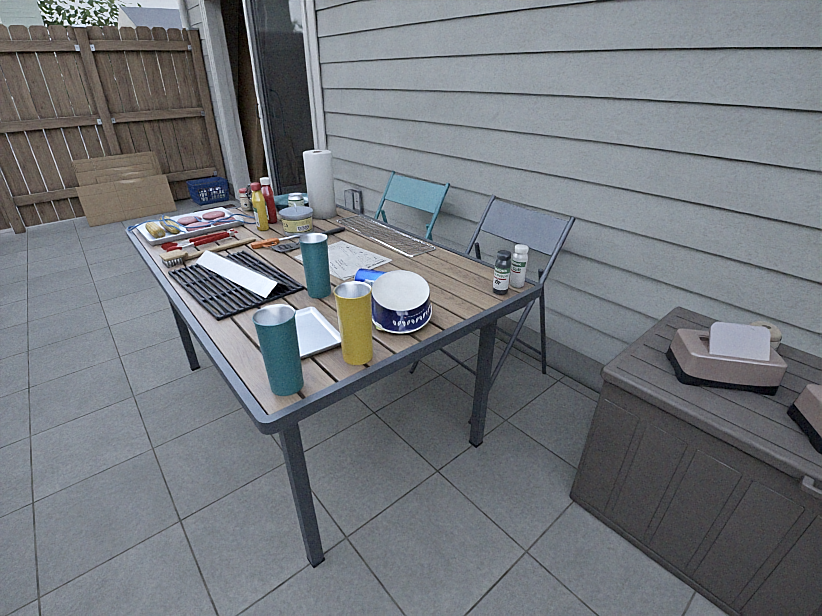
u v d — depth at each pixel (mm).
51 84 3748
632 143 1451
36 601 1115
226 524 1339
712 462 991
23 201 3903
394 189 2340
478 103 1907
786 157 1142
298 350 814
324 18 2583
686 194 1372
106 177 4116
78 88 3888
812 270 1175
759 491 925
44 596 1128
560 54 1551
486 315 1106
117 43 3921
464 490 1455
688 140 1318
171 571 1203
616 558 1235
